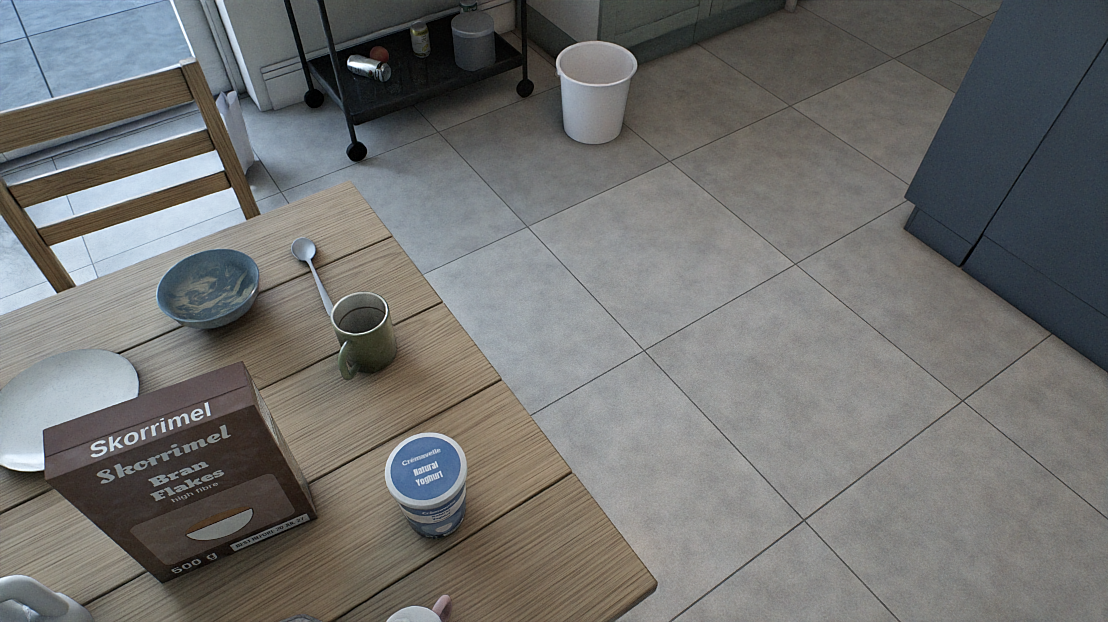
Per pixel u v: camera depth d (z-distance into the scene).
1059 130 1.835
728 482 1.786
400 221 2.372
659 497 1.760
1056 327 2.069
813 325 2.104
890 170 2.551
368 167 2.545
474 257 2.270
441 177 2.514
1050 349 2.054
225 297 1.163
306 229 1.272
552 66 2.960
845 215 2.403
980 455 1.838
